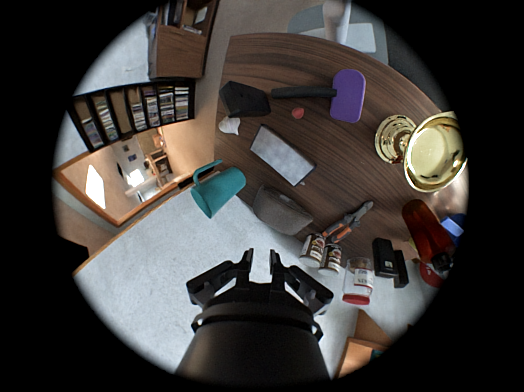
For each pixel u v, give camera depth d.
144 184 3.240
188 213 0.396
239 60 0.178
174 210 0.381
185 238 0.327
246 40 0.136
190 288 0.057
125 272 0.153
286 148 0.234
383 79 0.073
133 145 3.755
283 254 0.392
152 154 3.039
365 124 0.137
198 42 0.502
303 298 0.071
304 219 0.306
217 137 0.374
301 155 0.226
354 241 0.273
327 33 0.152
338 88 0.115
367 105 0.116
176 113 1.142
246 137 0.308
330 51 0.093
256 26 0.379
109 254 0.151
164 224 0.327
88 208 0.504
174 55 0.465
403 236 0.155
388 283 0.312
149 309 0.122
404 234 0.152
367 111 0.122
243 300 0.052
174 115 1.117
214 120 1.224
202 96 1.097
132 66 0.355
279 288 0.067
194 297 0.055
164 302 0.159
